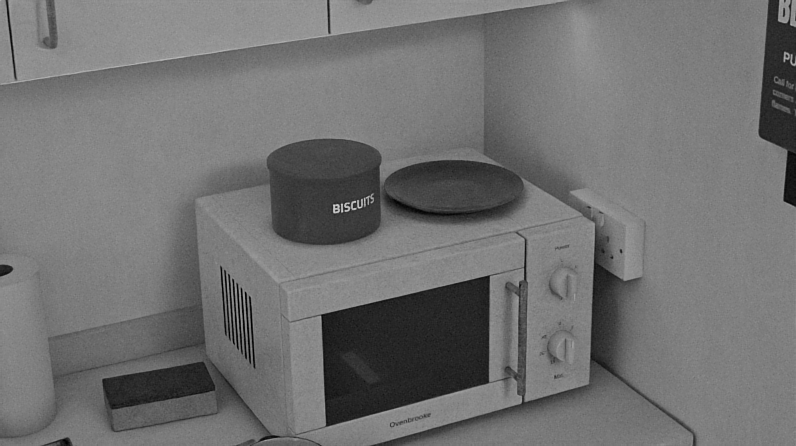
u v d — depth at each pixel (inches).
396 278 72.84
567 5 81.55
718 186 72.09
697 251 74.69
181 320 86.71
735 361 73.45
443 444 76.79
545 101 85.65
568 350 78.22
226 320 80.22
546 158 86.76
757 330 71.35
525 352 76.16
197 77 82.77
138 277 85.22
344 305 71.92
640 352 81.32
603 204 80.69
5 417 77.27
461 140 92.70
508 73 89.00
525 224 77.44
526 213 78.88
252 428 78.52
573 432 77.76
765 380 71.49
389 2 72.66
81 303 84.04
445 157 87.30
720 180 71.86
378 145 89.94
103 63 66.72
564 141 84.55
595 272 84.11
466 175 83.44
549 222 77.86
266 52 84.28
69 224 82.07
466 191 81.37
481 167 83.82
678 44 72.91
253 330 76.14
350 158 75.96
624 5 76.54
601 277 83.61
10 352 75.94
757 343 71.54
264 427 78.61
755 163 69.15
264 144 86.21
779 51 63.73
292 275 71.69
